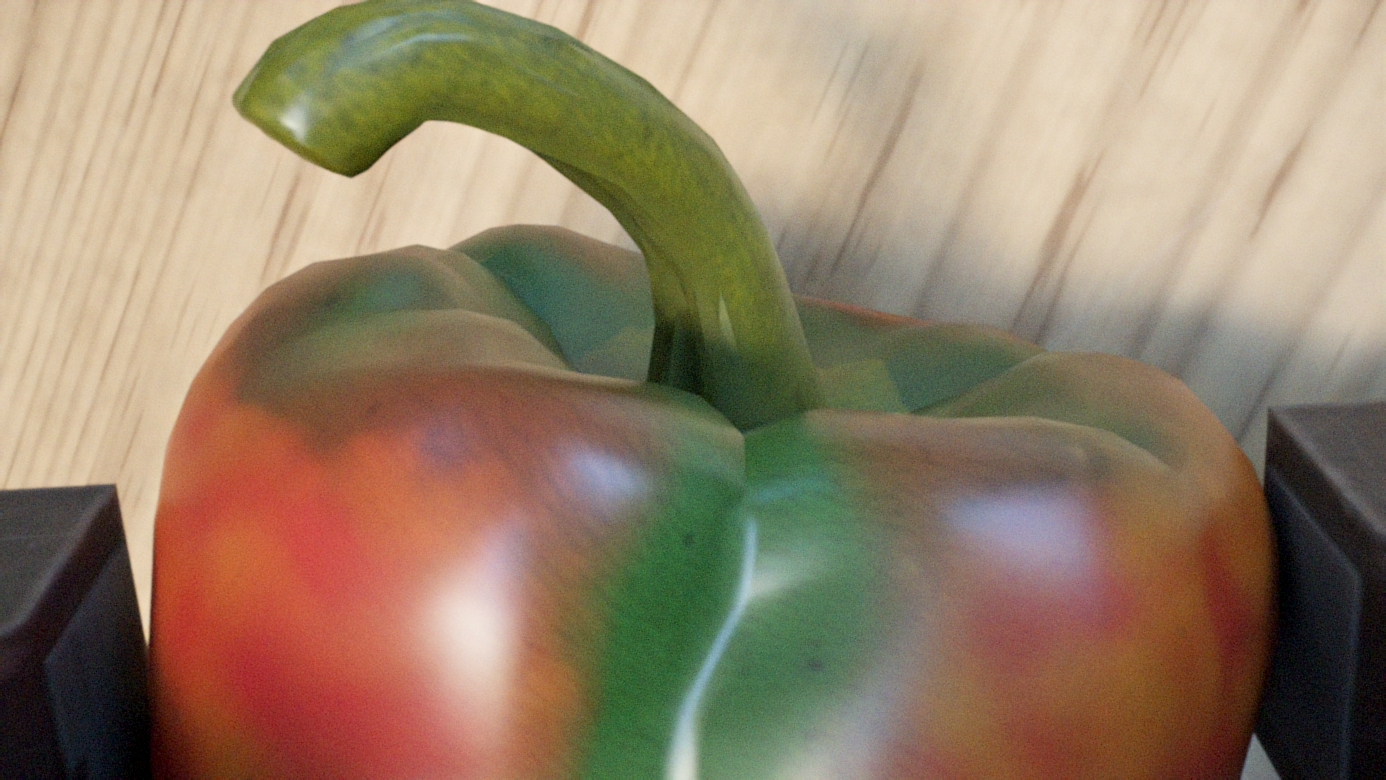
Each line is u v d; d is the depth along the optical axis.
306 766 0.105
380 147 0.102
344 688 0.103
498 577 0.100
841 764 0.100
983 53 0.161
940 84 0.163
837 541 0.103
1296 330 0.150
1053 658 0.101
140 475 0.207
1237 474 0.116
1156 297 0.155
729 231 0.118
